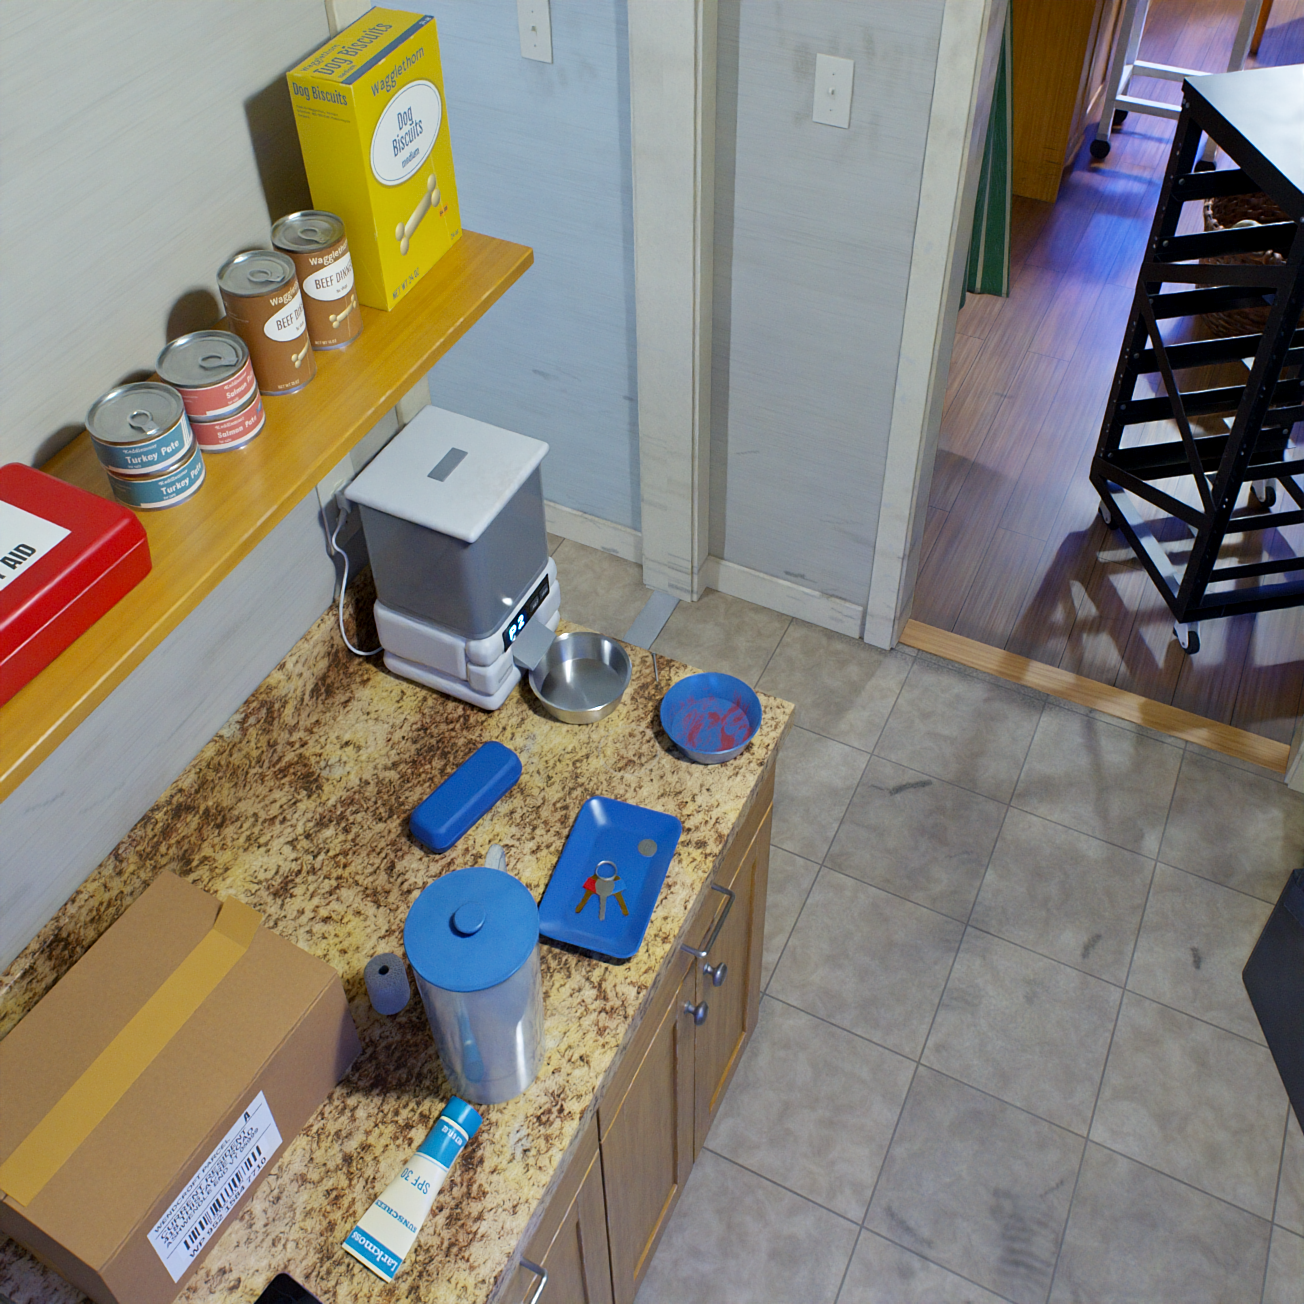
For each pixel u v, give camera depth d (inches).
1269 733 116.55
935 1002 99.38
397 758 69.20
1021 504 137.32
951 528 134.94
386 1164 54.87
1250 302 121.48
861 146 95.44
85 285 50.31
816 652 123.52
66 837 57.88
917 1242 87.79
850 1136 92.57
